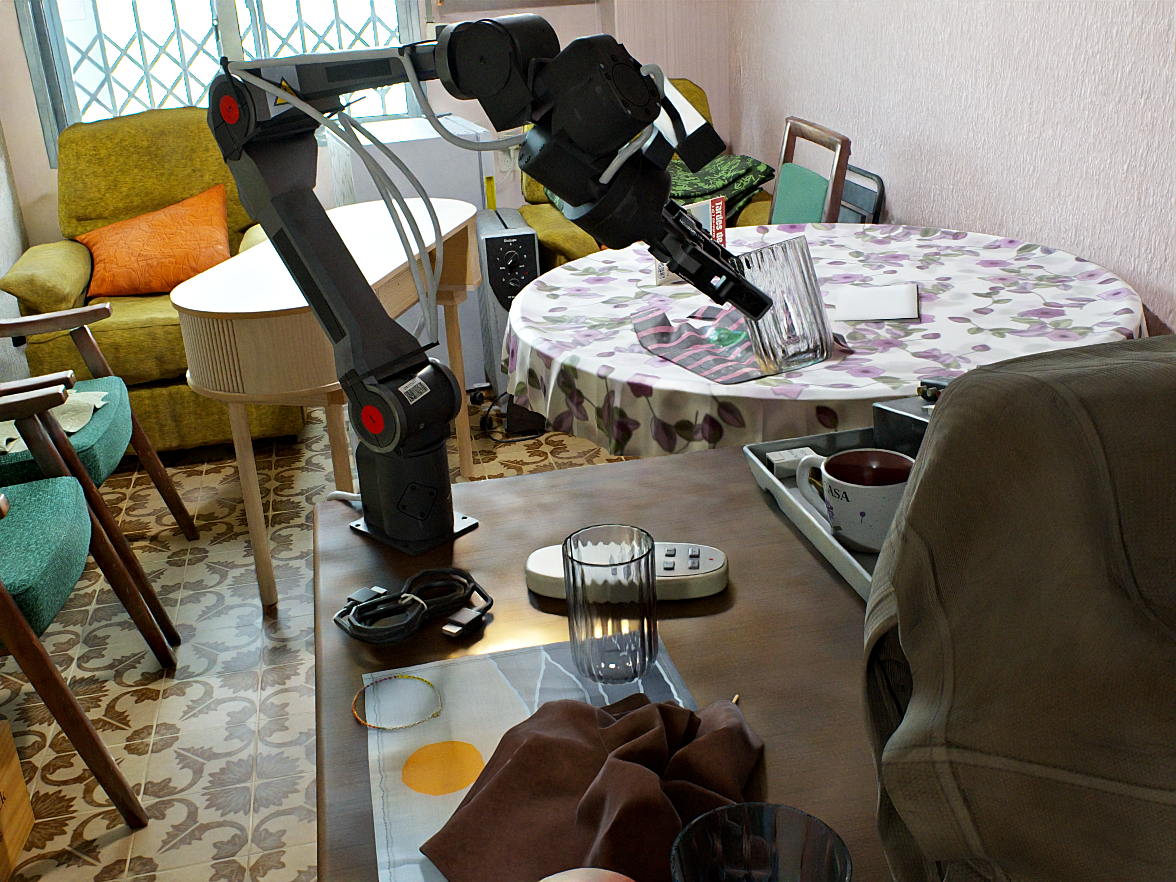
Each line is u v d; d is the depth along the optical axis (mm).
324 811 786
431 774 812
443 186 3947
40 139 4470
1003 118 2814
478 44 896
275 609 2907
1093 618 610
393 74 960
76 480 2470
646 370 2046
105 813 2250
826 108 3797
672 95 933
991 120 2866
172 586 3041
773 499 1172
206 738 2446
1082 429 657
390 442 1074
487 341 3880
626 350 2152
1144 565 649
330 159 4240
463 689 902
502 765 815
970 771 606
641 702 855
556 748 802
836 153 3142
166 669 2690
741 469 1240
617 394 2006
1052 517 638
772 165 4325
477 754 829
